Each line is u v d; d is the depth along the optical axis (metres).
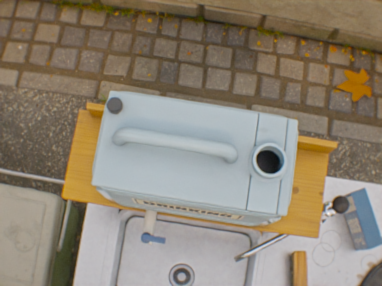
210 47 2.271
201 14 2.283
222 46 2.282
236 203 0.801
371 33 2.133
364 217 1.212
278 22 2.202
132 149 0.818
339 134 2.192
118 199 0.920
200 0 2.134
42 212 1.682
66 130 2.178
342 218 1.311
